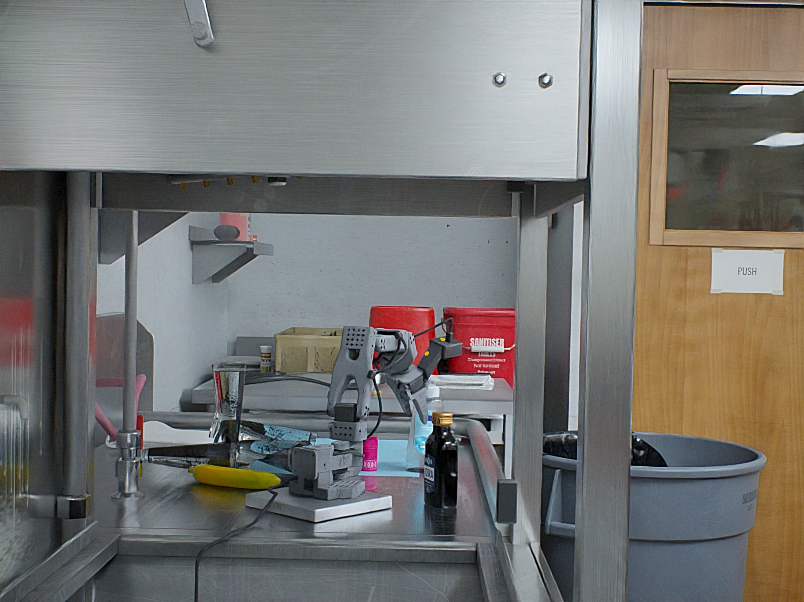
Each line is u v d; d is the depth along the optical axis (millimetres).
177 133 887
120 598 1540
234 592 1537
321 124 885
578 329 3239
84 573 1354
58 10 885
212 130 886
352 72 884
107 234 2366
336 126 885
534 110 883
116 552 1497
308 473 1682
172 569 1537
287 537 1520
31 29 886
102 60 886
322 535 1536
